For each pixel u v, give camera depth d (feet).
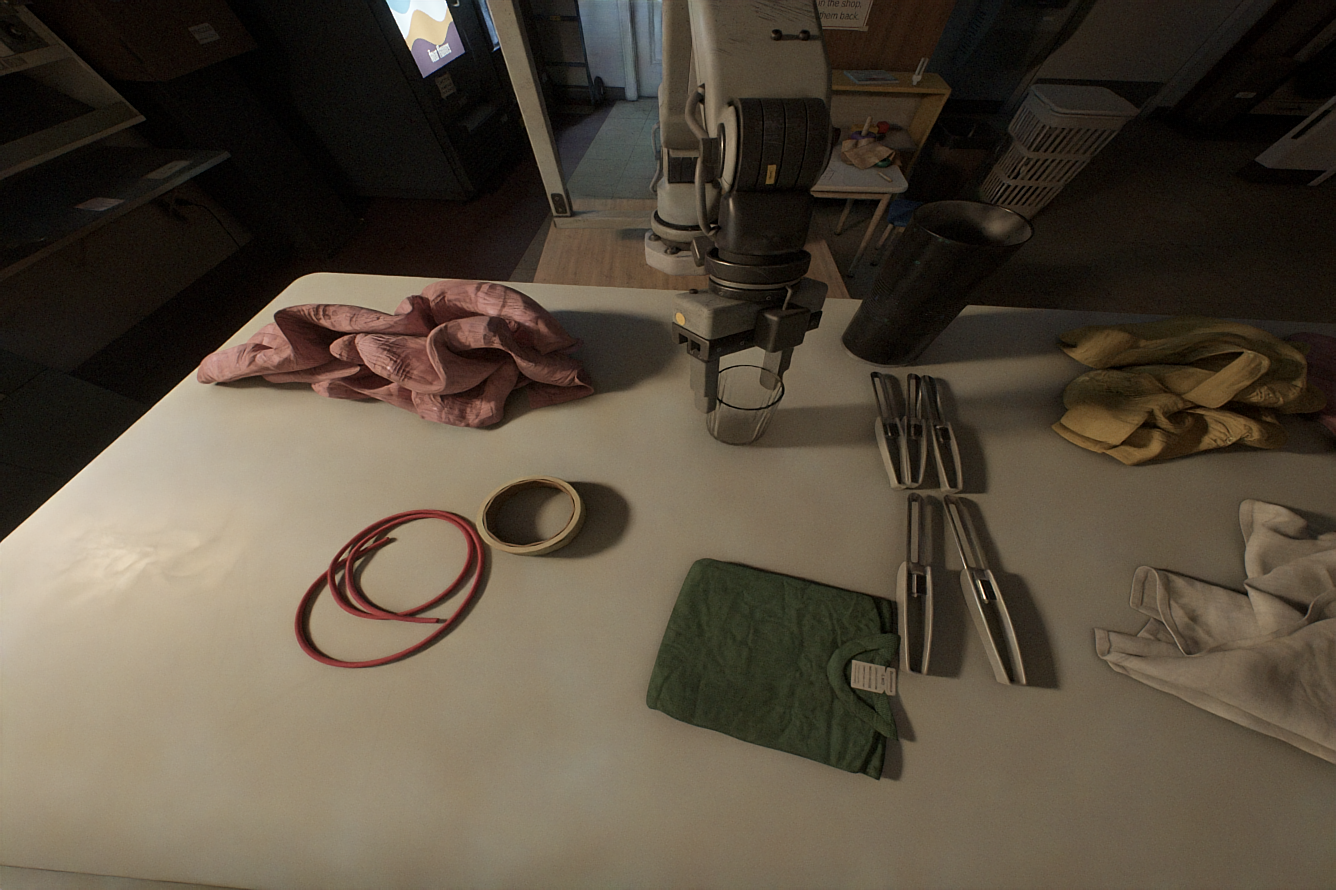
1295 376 1.390
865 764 0.934
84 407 3.359
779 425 1.526
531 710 1.002
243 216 6.098
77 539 1.240
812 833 0.880
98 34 3.989
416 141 6.607
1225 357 1.486
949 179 7.278
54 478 3.241
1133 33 9.482
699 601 1.120
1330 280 6.678
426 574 1.191
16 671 1.038
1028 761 0.956
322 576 1.171
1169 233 7.500
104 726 0.974
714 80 0.730
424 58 5.859
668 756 0.954
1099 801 0.916
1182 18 9.203
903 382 1.662
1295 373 1.397
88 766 0.931
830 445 1.476
